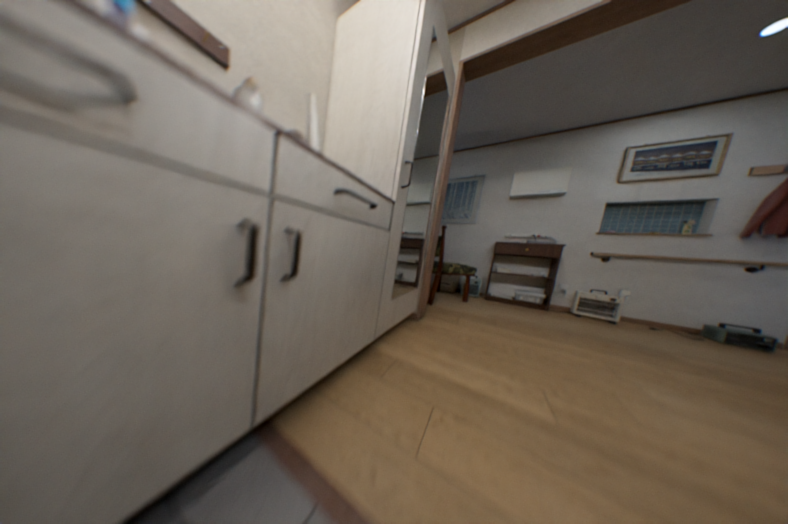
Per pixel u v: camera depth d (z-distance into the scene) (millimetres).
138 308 211
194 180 232
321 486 331
